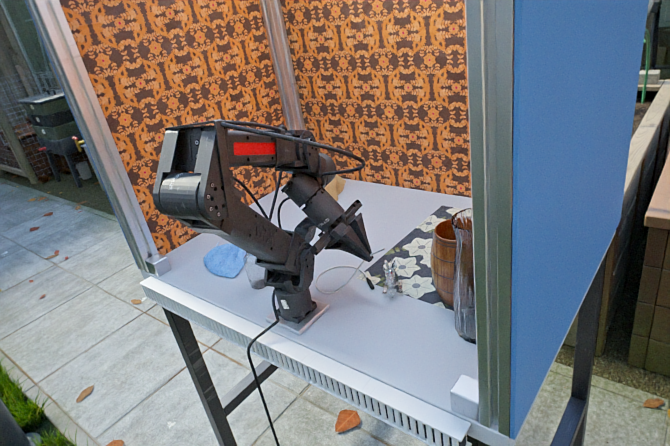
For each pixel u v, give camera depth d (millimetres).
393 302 850
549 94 443
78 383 1855
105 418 1670
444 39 1023
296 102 1366
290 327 820
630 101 809
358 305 859
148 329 2095
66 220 3434
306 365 752
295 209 1269
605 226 832
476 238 474
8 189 4369
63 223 3391
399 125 1198
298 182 815
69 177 4395
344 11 1146
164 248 1154
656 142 1866
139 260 1091
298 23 1249
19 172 4454
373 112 1230
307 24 1233
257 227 688
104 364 1932
